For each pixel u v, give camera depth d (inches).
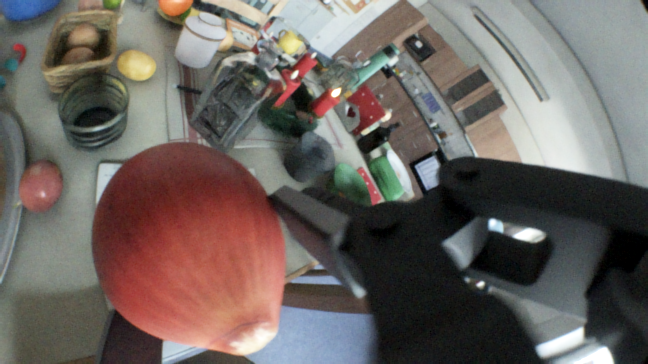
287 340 37.25
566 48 22.64
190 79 14.46
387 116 33.17
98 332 4.24
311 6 84.88
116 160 8.30
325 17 95.18
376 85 133.09
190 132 12.84
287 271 13.94
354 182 23.59
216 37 13.61
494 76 96.21
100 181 7.04
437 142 112.22
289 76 15.37
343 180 23.29
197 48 13.43
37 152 4.06
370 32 128.05
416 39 114.96
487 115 96.52
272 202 2.53
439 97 125.27
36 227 3.44
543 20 25.11
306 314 43.96
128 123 9.45
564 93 32.01
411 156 124.75
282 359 33.95
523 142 90.84
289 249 14.97
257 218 2.04
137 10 11.59
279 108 17.12
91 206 6.45
